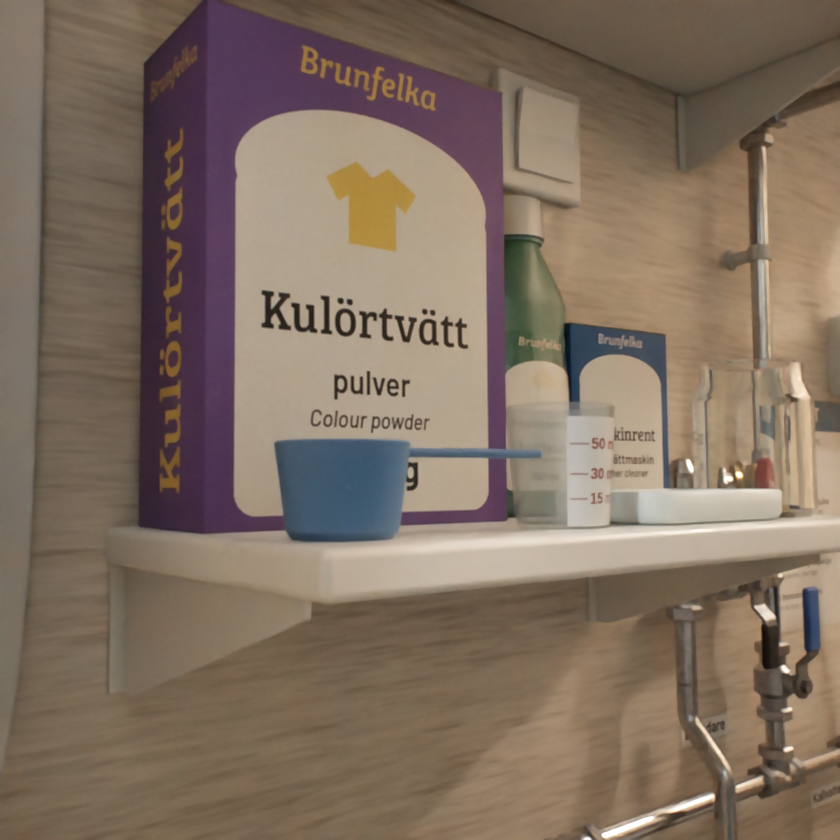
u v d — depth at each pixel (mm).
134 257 466
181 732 468
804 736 825
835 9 624
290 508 334
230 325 394
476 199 481
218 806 478
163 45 438
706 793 684
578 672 650
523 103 622
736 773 759
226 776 482
